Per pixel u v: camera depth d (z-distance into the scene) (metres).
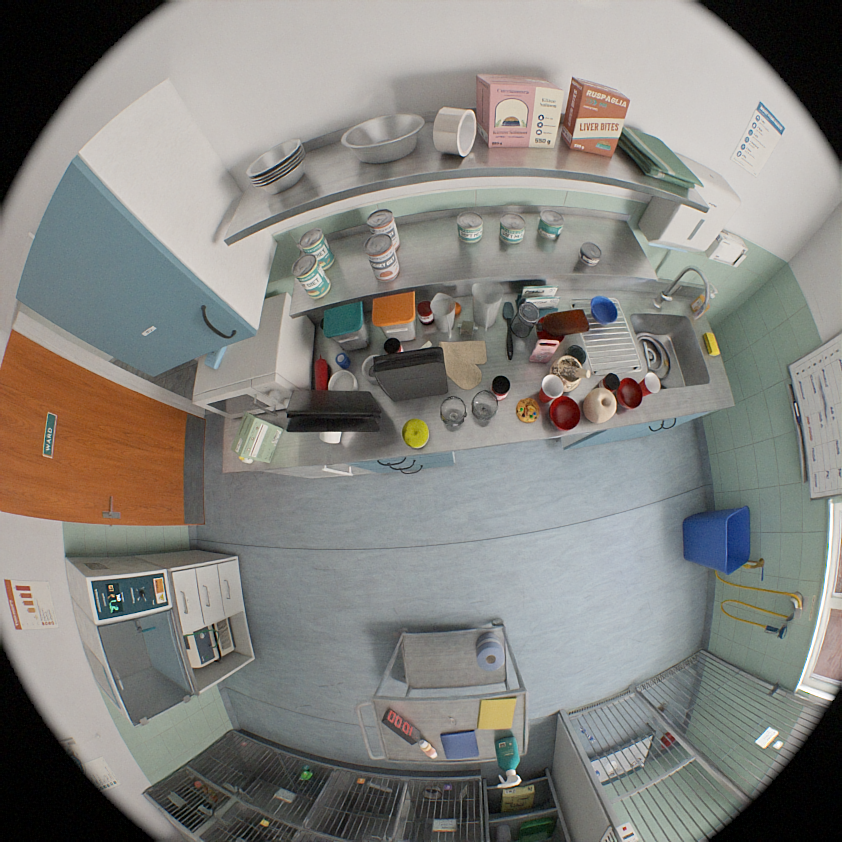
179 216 0.338
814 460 0.539
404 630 1.598
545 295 1.060
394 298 0.981
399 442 1.041
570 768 0.914
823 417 0.467
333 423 0.861
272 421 1.115
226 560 1.722
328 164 0.448
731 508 1.299
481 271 0.709
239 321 0.594
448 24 0.213
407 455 1.028
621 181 0.377
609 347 1.040
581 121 0.330
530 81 0.281
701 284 0.970
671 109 0.271
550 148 0.404
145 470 1.415
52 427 0.603
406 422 0.987
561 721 1.286
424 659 1.494
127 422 1.280
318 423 0.845
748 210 0.437
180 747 0.711
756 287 0.837
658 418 0.954
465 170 0.400
